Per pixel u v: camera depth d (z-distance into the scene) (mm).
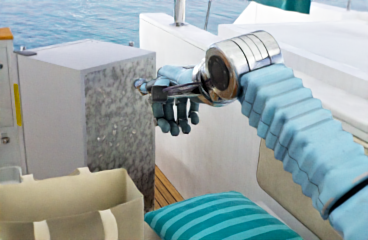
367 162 466
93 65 2097
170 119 789
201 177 2557
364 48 2074
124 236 1290
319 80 1818
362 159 471
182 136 2742
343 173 456
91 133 2161
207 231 1472
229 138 2213
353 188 452
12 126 2791
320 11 2962
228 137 2222
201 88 621
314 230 1591
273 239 1483
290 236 1513
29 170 2431
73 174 1484
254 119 539
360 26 2607
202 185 2556
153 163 2579
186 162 2729
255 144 2004
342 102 1579
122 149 2353
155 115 780
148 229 1684
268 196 1954
